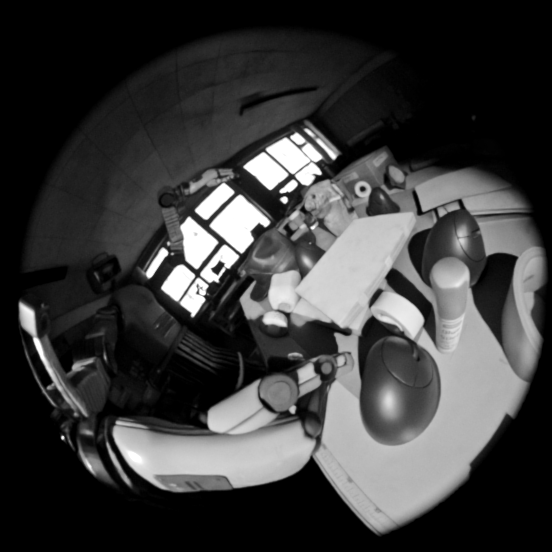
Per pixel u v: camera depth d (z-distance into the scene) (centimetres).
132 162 84.8
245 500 38.3
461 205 10.8
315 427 6.2
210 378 57.1
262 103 149.3
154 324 49.4
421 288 14.1
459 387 5.3
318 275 27.0
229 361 69.7
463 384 5.1
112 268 41.0
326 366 9.0
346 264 22.6
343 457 8.3
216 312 238.0
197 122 114.2
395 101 125.0
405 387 6.2
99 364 11.2
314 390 9.3
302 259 36.5
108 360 14.6
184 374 53.8
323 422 8.7
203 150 189.7
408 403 5.7
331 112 285.6
